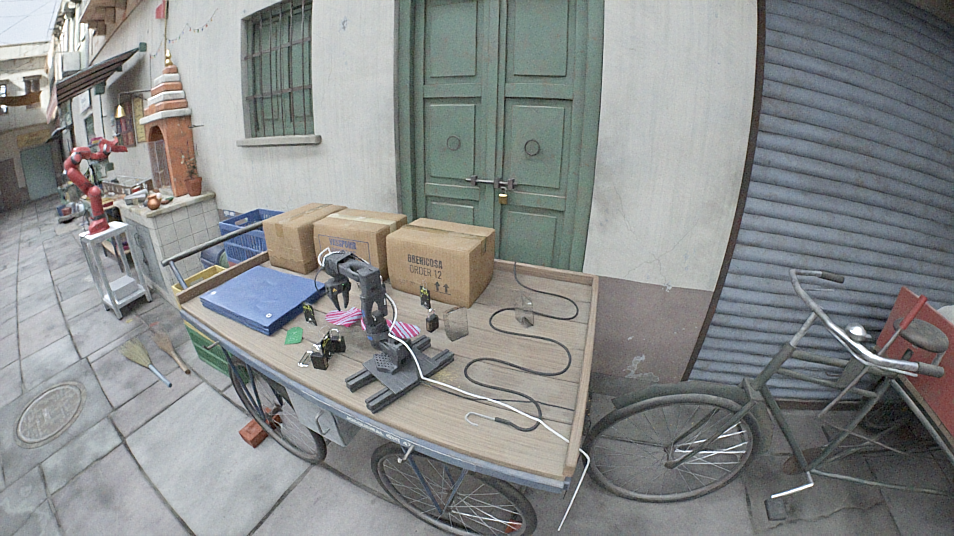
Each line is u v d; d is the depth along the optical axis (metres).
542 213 1.622
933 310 0.583
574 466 0.538
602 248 1.471
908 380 0.634
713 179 1.206
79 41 3.627
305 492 1.083
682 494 1.011
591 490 1.171
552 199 1.566
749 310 1.352
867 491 0.735
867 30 0.750
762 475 1.059
